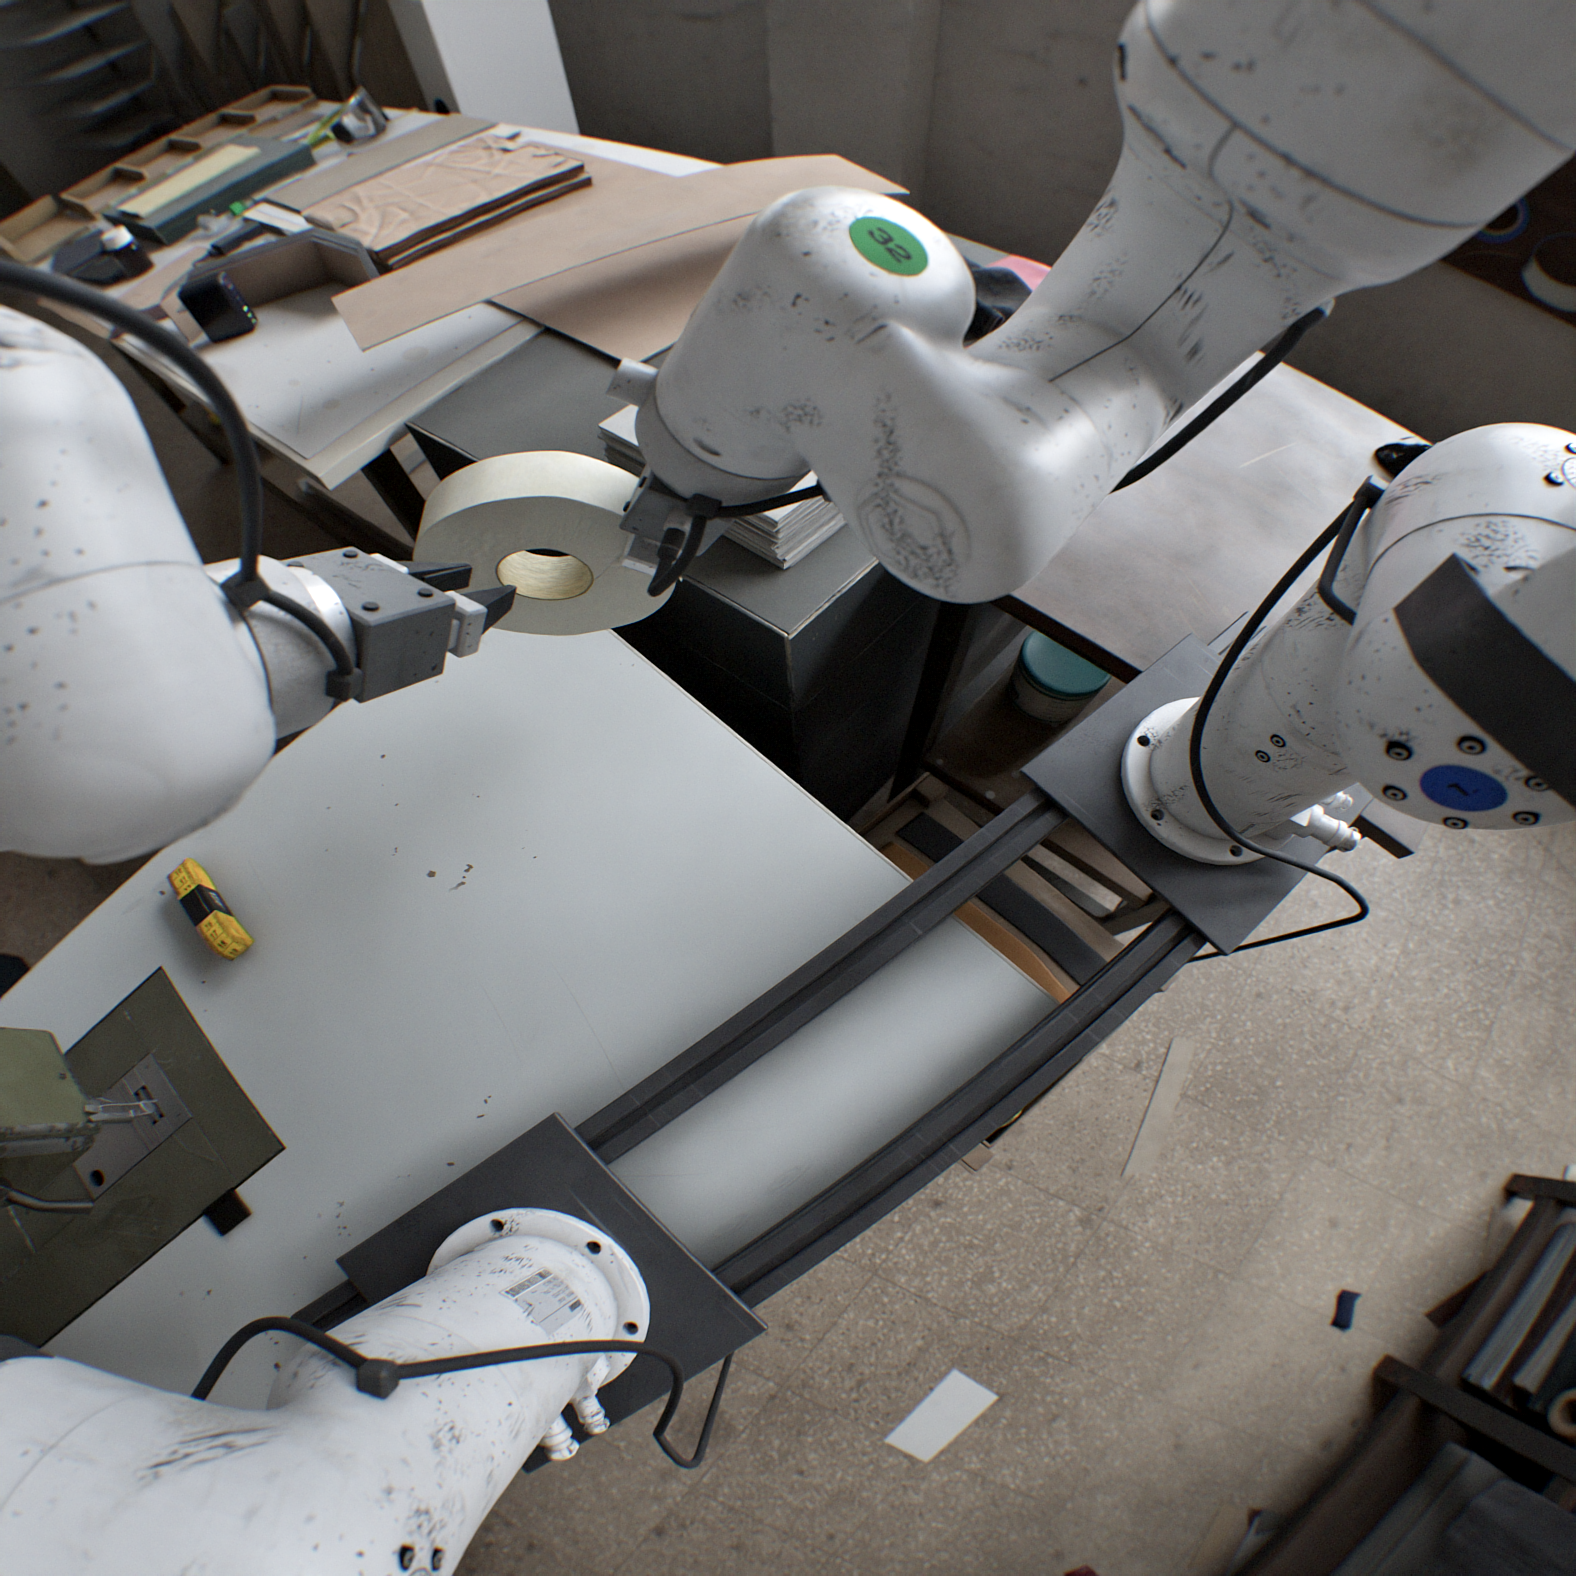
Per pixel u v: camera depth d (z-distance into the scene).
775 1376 0.981
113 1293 0.390
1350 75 0.078
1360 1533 0.736
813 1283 1.037
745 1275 0.383
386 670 0.282
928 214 1.702
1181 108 0.099
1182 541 0.595
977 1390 0.962
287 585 0.235
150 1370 0.370
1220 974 1.195
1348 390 1.550
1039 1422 0.938
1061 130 1.322
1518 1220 1.000
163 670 0.133
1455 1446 0.761
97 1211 0.411
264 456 1.399
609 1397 0.350
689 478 0.291
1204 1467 0.889
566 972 0.479
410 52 1.034
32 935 1.243
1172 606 0.571
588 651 0.564
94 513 0.123
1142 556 0.589
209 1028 0.464
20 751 0.115
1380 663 0.194
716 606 0.594
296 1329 0.202
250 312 0.744
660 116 1.709
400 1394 0.186
